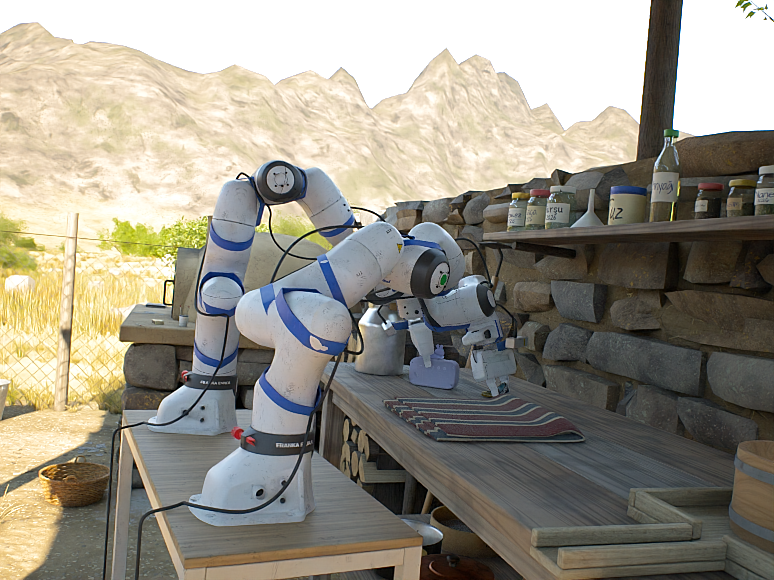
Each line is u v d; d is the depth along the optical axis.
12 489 3.135
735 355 1.516
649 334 1.845
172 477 1.356
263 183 1.707
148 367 3.273
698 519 0.842
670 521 0.875
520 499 0.996
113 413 4.780
